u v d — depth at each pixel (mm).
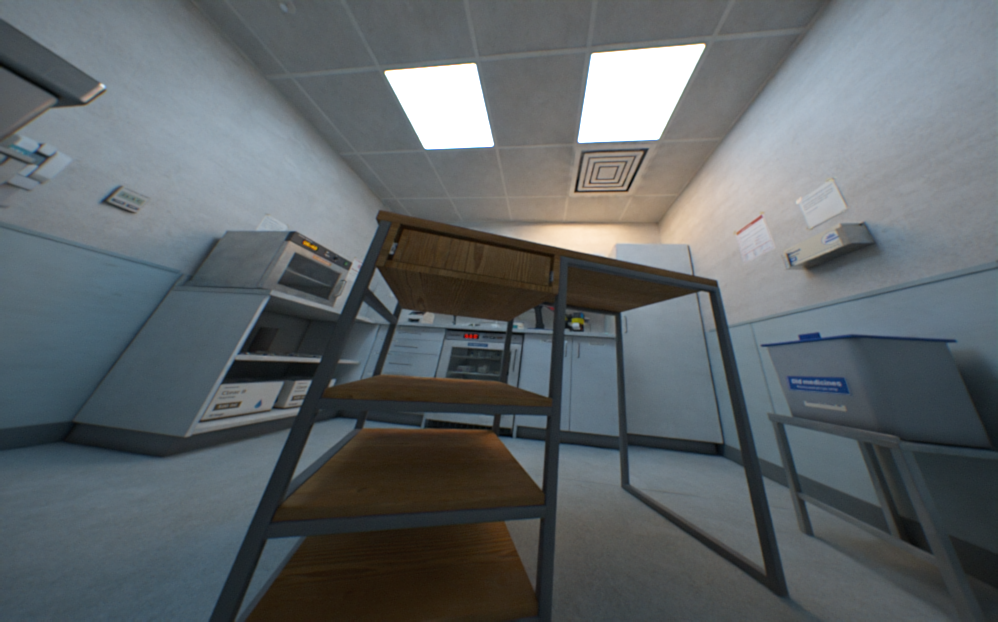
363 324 1959
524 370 1690
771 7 1136
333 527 380
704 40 1261
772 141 1346
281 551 548
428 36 1331
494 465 597
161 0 1172
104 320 1088
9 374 903
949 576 500
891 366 670
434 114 1747
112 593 430
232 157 1471
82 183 1013
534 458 1237
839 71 1043
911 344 684
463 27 1284
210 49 1346
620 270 733
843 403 721
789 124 1254
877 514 817
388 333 931
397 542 531
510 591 436
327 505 391
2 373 891
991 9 678
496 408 505
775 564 551
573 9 1190
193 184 1322
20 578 444
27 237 915
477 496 451
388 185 2508
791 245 1193
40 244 939
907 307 792
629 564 589
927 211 765
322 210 2065
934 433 609
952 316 703
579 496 893
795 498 805
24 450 913
